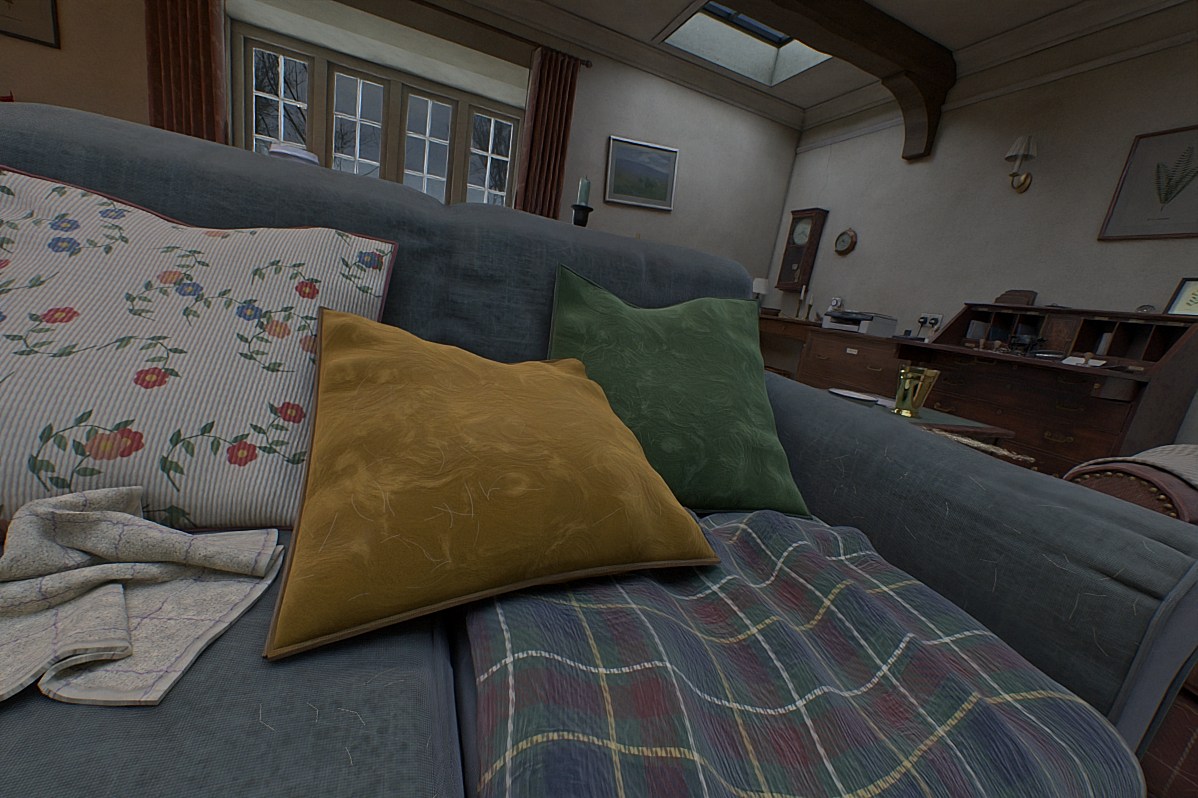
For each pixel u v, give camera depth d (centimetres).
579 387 64.9
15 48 258.5
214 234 57.7
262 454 47.3
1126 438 205.3
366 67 386.4
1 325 43.7
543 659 35.5
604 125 384.2
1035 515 51.3
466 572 39.1
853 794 31.4
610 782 27.8
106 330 46.7
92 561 36.9
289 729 28.3
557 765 27.9
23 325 44.3
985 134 307.6
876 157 378.5
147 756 25.6
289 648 32.5
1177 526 45.5
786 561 54.6
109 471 41.7
